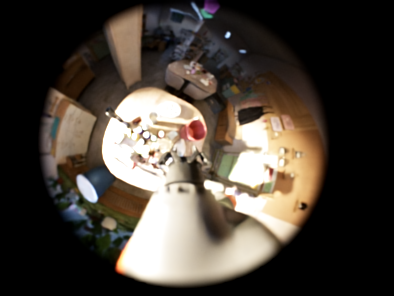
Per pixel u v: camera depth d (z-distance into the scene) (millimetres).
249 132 1254
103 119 723
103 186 360
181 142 640
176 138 675
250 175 879
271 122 594
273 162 441
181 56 1219
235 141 1630
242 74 1414
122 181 895
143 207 766
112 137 392
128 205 586
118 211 315
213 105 1747
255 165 864
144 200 999
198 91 951
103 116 714
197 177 97
